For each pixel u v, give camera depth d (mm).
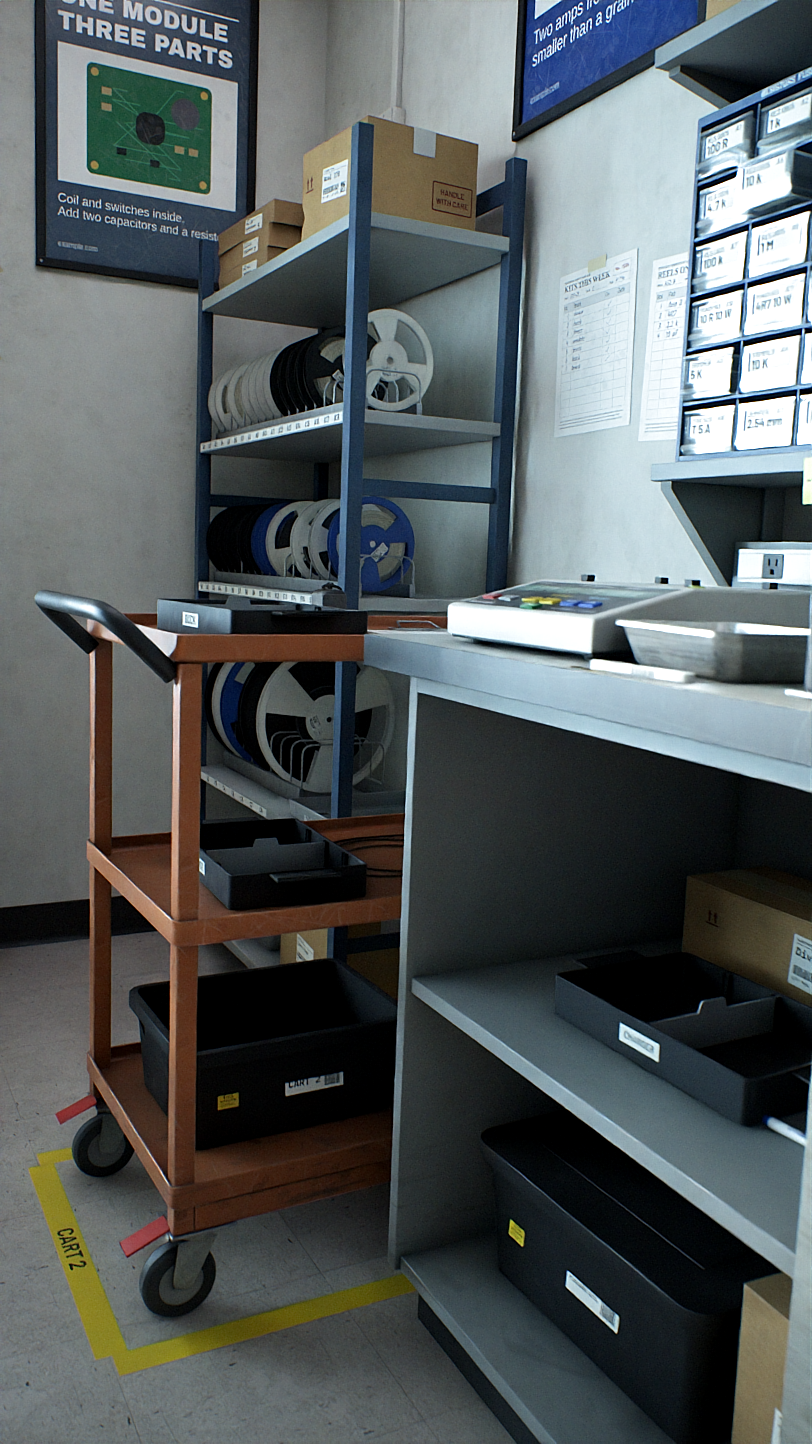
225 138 2840
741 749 823
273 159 2905
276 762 2526
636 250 1867
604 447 1958
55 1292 1545
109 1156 1830
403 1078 1437
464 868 1437
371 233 2029
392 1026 1678
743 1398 1084
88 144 2698
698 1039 1229
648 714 914
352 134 1971
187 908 1411
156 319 2827
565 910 1518
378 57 2671
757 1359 1066
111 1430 1307
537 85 2098
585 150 1983
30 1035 2352
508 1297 1396
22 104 2627
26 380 2710
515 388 2156
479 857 1445
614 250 1920
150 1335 1467
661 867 1584
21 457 2728
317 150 2218
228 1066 1573
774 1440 1048
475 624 1239
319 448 2544
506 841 1460
